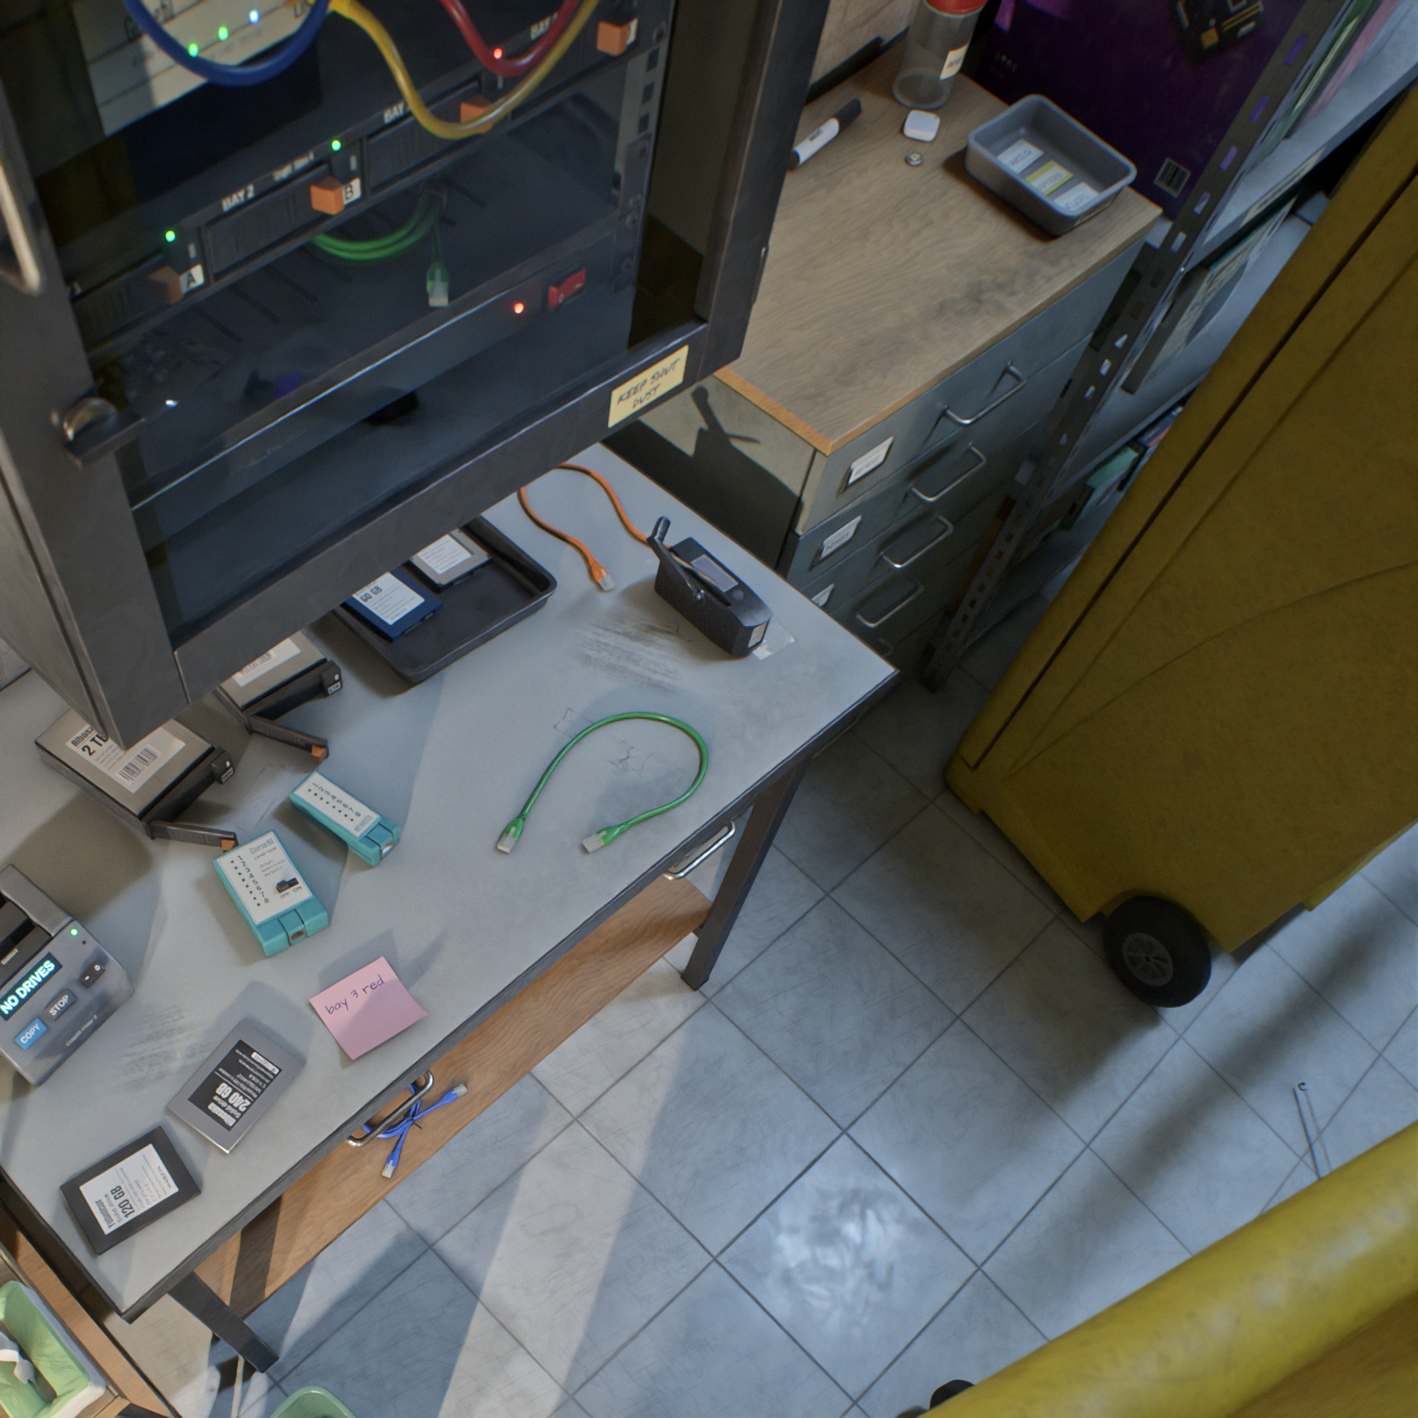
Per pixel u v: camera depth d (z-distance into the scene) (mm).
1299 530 1201
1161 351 1582
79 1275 1728
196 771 1050
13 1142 986
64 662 618
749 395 1097
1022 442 1436
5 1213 1545
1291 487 1182
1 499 496
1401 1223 459
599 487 1191
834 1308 1736
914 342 1113
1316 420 1126
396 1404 1689
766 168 630
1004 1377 462
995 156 1193
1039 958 1897
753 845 1455
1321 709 1318
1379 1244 456
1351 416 1099
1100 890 1843
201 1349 1704
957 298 1134
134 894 1048
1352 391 1087
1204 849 1604
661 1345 1718
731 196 635
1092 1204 1786
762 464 1154
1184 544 1322
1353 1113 1840
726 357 759
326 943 1038
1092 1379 443
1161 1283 474
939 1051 1847
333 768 1086
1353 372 1079
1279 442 1165
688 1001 1859
